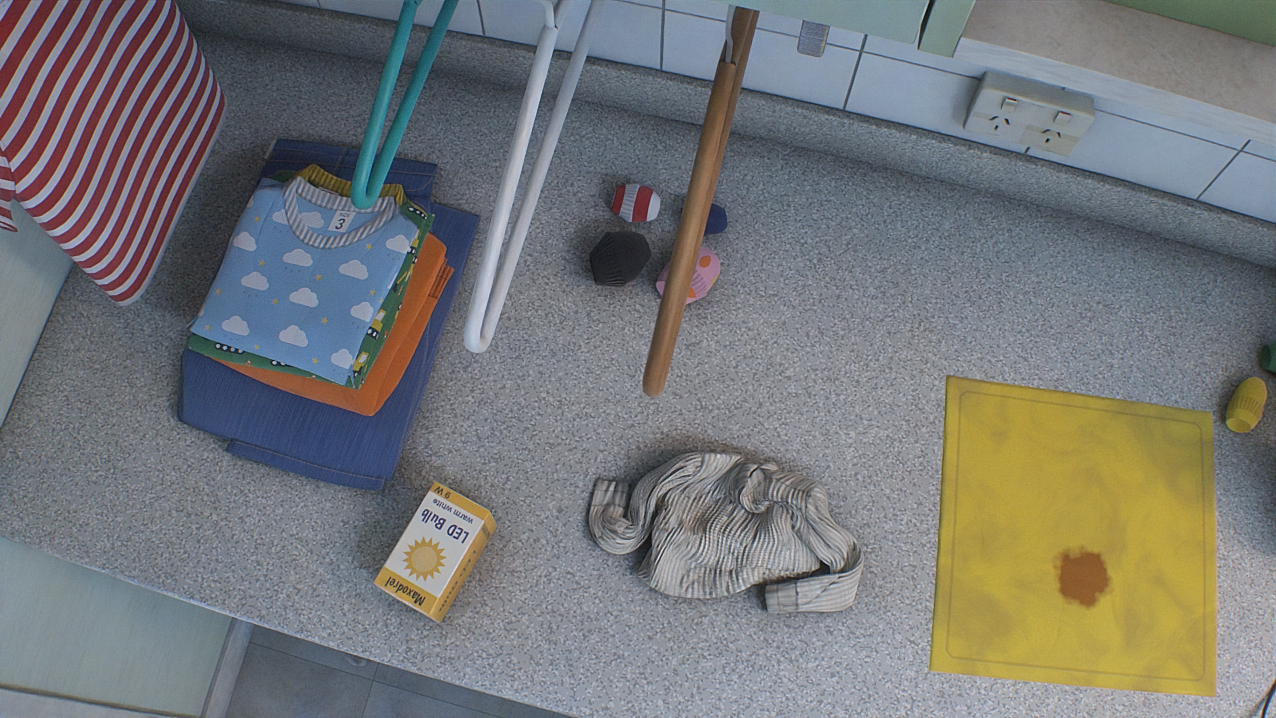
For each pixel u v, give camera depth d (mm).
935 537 1014
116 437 1053
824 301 1105
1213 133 964
